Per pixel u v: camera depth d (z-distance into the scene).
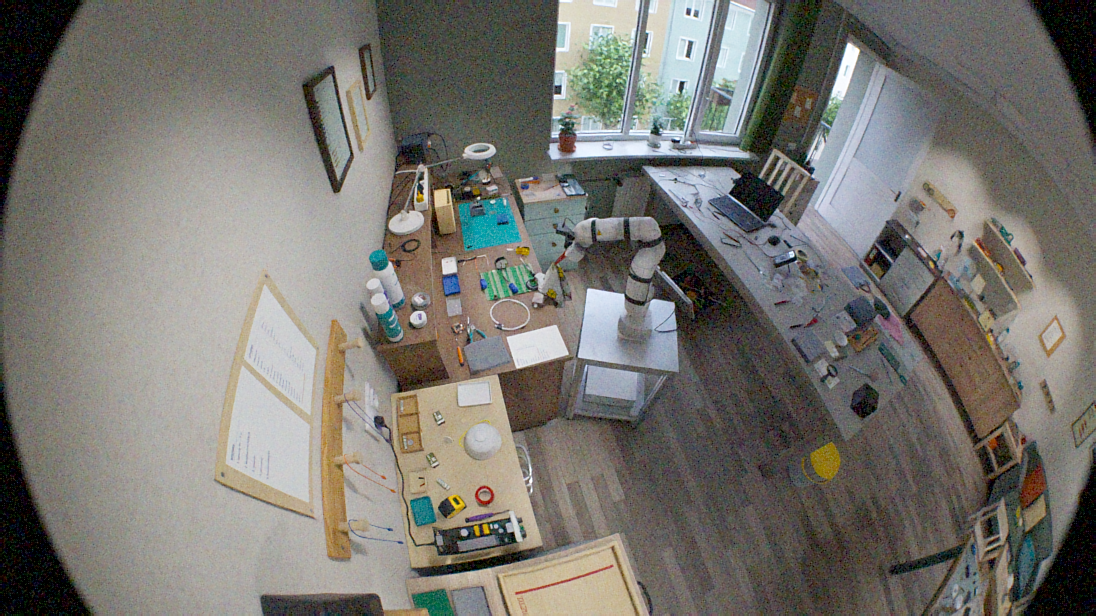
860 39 1.845
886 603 0.869
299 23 0.491
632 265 1.109
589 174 2.569
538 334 1.374
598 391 1.773
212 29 0.207
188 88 0.204
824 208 3.715
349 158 0.938
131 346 0.146
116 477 0.080
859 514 1.393
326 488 0.475
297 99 0.564
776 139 2.726
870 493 1.475
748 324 2.450
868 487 1.508
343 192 0.914
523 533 0.768
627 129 2.473
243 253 0.389
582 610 0.631
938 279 2.245
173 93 0.177
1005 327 1.302
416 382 1.180
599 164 2.522
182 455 0.186
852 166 3.075
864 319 1.470
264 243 0.457
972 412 1.540
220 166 0.317
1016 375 1.092
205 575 0.135
